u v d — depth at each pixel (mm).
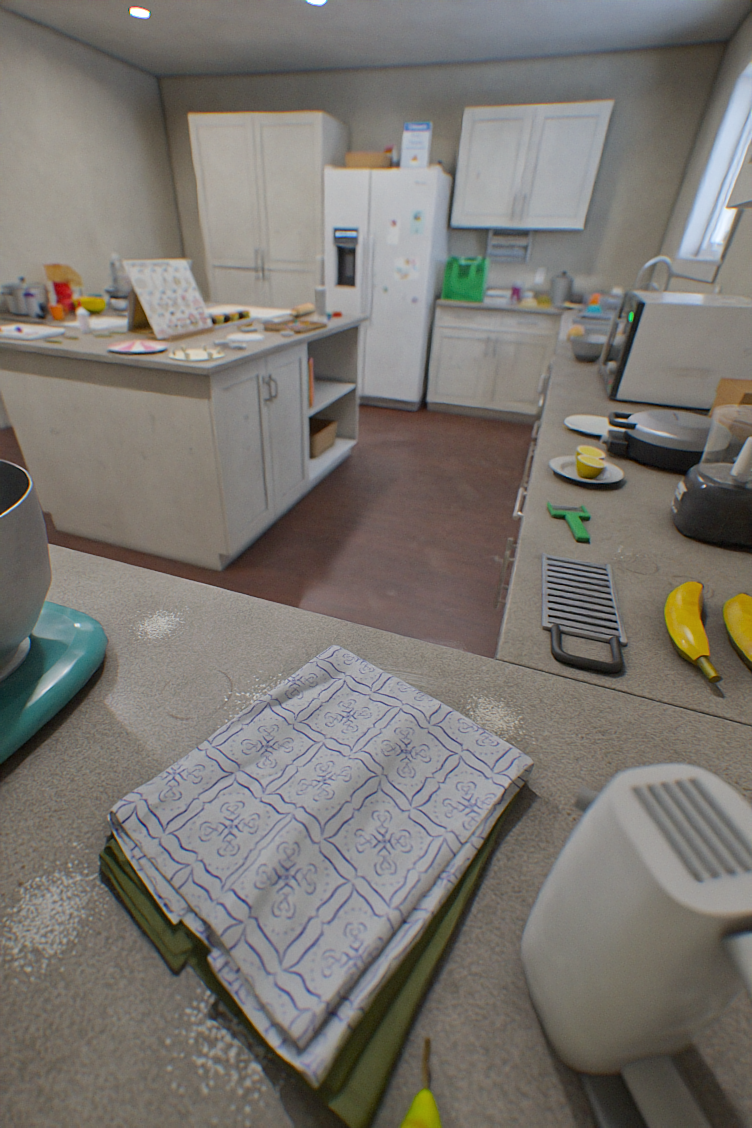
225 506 2176
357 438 4040
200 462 2099
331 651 554
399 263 4075
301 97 4348
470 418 4621
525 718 517
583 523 888
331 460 3296
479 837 387
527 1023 316
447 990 327
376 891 357
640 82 3644
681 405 1553
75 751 465
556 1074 298
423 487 3281
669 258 3575
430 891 360
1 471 495
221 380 1954
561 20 3170
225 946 320
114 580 694
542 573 743
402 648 599
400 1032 302
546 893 297
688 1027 257
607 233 4102
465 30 3347
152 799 404
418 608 2200
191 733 487
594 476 1020
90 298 4024
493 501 3142
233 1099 285
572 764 472
